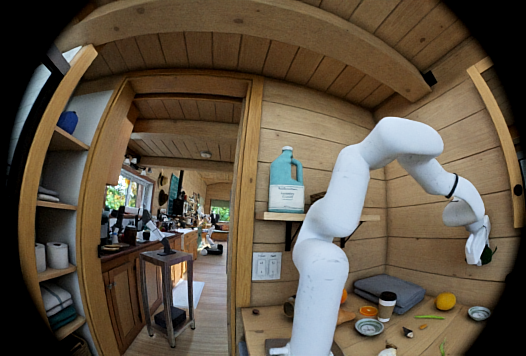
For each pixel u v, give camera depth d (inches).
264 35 16.55
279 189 21.43
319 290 9.84
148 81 25.46
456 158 15.90
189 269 53.40
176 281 90.52
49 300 7.52
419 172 12.06
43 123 7.71
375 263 28.51
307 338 9.29
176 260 46.28
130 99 26.77
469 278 10.61
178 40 19.61
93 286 17.06
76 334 10.94
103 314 17.16
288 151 23.40
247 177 25.14
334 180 12.73
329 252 10.38
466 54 8.59
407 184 26.62
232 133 49.29
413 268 21.96
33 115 6.23
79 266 15.43
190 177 207.15
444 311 10.84
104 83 21.90
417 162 11.60
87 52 10.41
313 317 9.59
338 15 14.75
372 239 29.20
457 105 14.09
